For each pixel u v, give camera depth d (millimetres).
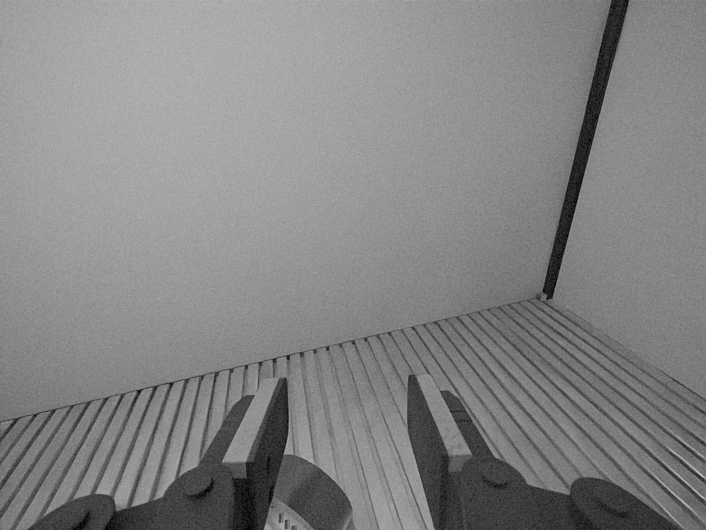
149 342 623
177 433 565
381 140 574
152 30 430
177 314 614
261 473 72
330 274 665
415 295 750
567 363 652
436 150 610
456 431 75
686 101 512
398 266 701
